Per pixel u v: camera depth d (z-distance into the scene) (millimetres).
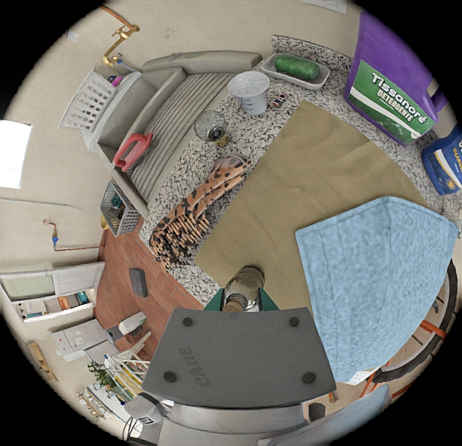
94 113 495
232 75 317
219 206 229
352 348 131
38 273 651
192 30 205
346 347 138
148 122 442
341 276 164
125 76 544
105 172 1301
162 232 219
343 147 171
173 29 200
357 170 164
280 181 202
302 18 76
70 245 1221
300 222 191
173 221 213
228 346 60
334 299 164
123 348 1775
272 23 124
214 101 331
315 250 179
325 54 137
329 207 179
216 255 227
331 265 171
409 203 124
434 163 69
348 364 123
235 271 217
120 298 1650
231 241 221
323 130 181
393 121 102
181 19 150
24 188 414
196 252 239
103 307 1904
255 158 215
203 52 303
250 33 180
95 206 1393
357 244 159
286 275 194
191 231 213
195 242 224
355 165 165
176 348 56
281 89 203
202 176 241
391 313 119
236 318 79
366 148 157
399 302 115
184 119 367
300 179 193
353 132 164
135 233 1514
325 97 177
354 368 111
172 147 367
